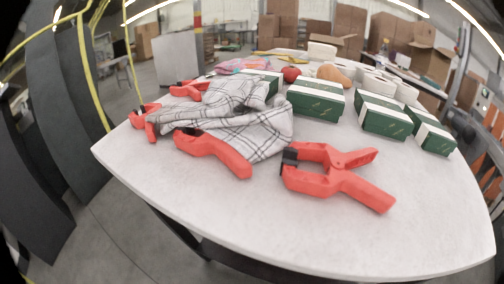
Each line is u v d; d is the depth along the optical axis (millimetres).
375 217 136
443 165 187
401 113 243
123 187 1014
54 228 410
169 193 157
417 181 166
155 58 2384
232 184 172
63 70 611
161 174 176
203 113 205
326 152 185
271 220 141
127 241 702
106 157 192
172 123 214
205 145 195
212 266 691
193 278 624
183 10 9556
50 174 639
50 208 415
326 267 104
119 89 3131
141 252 674
